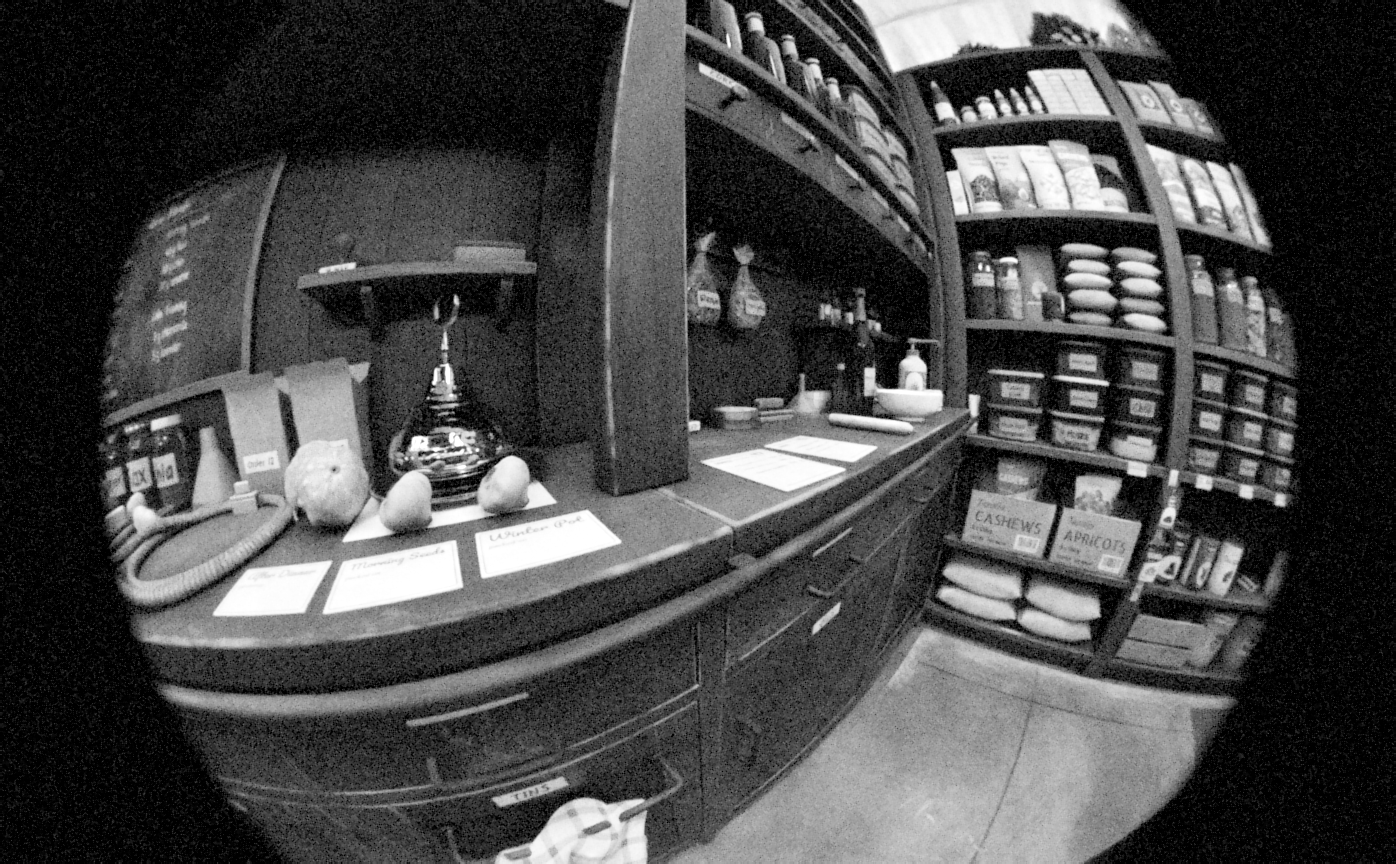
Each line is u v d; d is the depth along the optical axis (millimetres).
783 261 793
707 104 302
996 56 382
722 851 369
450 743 122
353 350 295
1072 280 568
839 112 482
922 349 1280
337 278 210
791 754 519
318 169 173
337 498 150
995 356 1025
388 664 90
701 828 348
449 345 280
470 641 119
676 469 309
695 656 258
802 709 470
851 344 725
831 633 459
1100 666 427
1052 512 712
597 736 197
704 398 689
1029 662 686
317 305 244
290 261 193
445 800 108
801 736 519
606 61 257
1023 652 734
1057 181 488
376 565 134
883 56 692
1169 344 301
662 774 257
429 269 285
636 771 234
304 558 115
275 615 62
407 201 296
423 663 102
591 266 263
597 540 198
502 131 351
